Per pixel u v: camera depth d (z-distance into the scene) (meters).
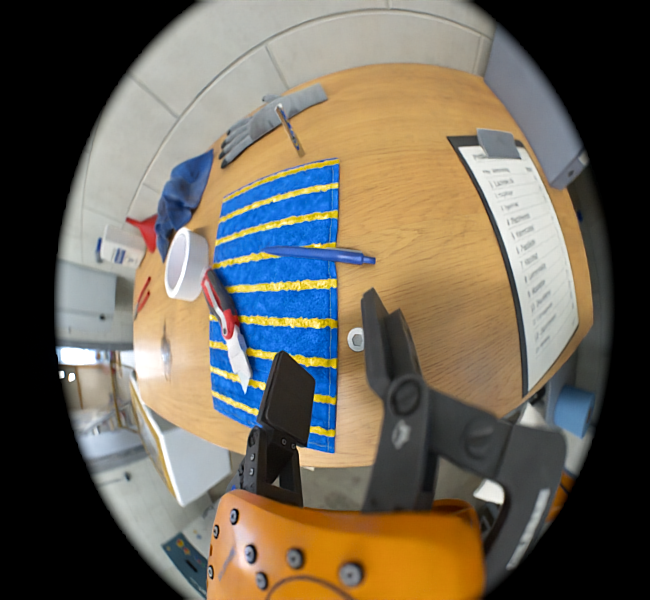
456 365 0.151
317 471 1.030
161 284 0.295
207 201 0.262
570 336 0.085
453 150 0.164
